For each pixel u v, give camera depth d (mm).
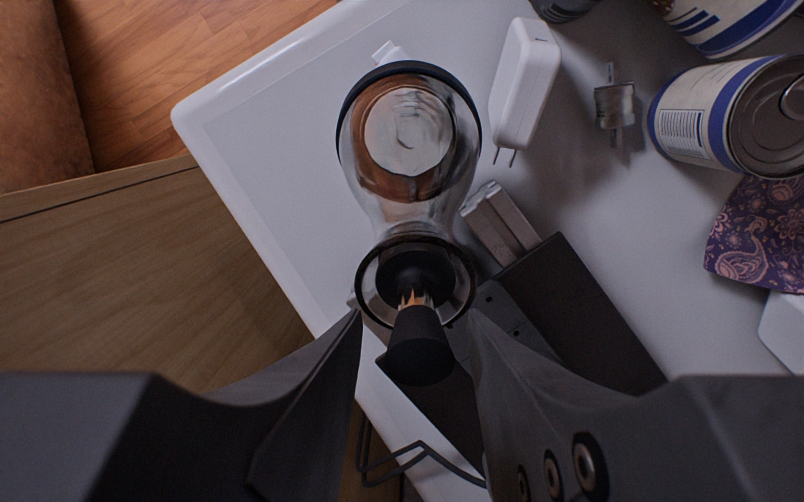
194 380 374
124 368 317
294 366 92
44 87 1055
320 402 94
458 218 384
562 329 365
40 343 270
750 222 378
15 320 263
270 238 394
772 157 271
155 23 1134
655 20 332
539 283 352
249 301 509
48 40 1070
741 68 270
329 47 343
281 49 347
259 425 62
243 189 381
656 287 401
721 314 408
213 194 546
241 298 497
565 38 337
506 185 374
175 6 1121
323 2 1110
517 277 351
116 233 369
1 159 941
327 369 99
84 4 1124
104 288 333
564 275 349
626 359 372
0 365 245
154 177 455
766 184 368
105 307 326
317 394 91
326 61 346
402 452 403
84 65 1170
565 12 299
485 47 341
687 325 412
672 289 401
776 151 270
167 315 380
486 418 121
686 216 379
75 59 1166
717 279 397
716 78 284
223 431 51
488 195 338
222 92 356
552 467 66
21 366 255
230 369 423
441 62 345
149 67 1168
